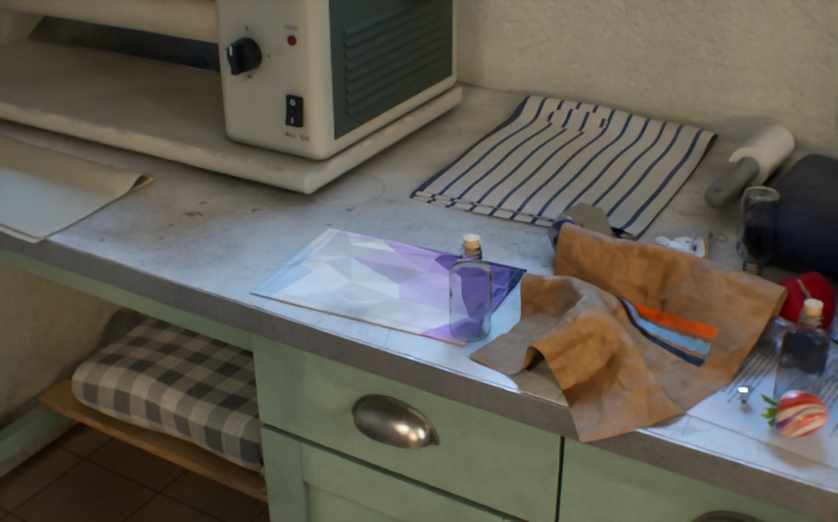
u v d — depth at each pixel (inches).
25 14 75.34
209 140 55.25
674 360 40.06
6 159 57.61
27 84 63.73
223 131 56.30
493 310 43.35
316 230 49.80
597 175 54.46
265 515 80.41
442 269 46.29
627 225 49.33
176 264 47.13
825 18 54.57
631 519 40.46
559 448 40.86
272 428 49.32
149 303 51.50
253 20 50.54
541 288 42.44
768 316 39.54
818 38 55.20
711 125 60.37
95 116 58.66
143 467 85.30
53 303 84.77
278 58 50.72
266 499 71.30
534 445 41.40
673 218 50.56
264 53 51.03
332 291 44.76
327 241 48.64
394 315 43.07
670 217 50.65
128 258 47.66
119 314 91.64
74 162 57.05
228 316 44.91
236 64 50.66
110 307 90.49
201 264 47.10
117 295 52.55
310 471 48.90
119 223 50.71
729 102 59.25
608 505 40.75
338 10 49.84
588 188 53.12
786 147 54.42
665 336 41.48
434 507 45.71
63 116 58.89
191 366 76.55
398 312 43.26
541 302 42.34
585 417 37.27
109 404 76.16
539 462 41.63
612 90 62.63
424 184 53.71
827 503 33.91
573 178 54.15
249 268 46.74
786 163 56.18
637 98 62.03
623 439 37.09
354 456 46.94
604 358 38.39
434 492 45.39
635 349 37.98
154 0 59.14
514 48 64.76
